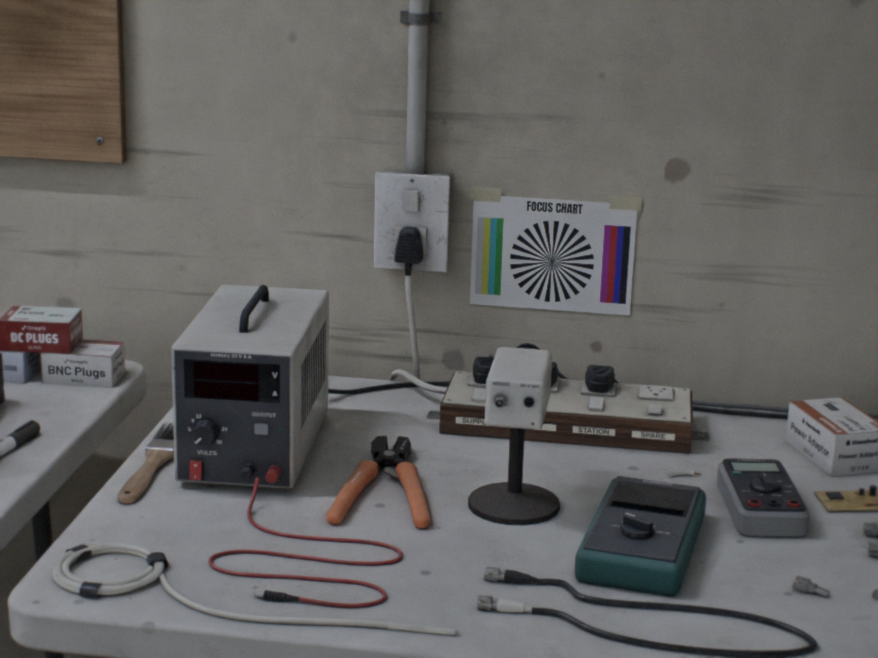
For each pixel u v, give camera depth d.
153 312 2.168
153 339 2.180
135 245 2.142
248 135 2.073
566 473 1.807
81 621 1.456
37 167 2.129
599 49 1.973
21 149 2.104
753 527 1.652
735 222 2.014
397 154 2.051
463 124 2.027
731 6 1.934
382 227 2.042
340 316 2.130
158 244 2.137
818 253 2.010
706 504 1.736
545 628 1.460
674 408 1.901
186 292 2.152
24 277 2.180
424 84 1.996
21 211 2.152
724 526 1.683
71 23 2.042
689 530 1.589
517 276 2.075
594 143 2.010
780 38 1.937
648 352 2.082
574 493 1.754
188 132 2.084
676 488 1.678
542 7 1.968
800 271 2.021
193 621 1.453
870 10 1.912
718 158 1.993
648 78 1.975
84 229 2.146
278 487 1.723
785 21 1.930
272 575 1.538
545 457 1.851
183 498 1.712
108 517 1.660
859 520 1.706
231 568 1.557
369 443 1.877
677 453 1.874
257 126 2.067
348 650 1.424
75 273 2.168
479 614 1.482
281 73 2.041
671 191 2.014
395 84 2.024
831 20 1.922
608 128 2.001
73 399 1.987
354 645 1.423
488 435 1.902
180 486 1.742
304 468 1.800
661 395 1.931
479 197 2.050
